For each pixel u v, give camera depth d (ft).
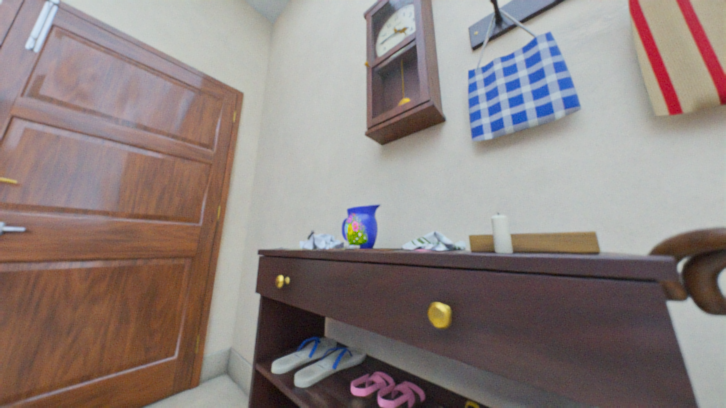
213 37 5.710
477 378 1.784
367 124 2.679
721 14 1.229
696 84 1.233
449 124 2.354
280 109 5.542
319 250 1.762
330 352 2.457
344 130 3.587
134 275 3.915
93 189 3.706
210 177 5.057
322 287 1.665
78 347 3.354
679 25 1.310
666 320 0.635
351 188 3.219
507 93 1.890
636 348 0.661
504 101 1.890
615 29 1.604
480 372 1.778
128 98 4.210
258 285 2.367
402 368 2.218
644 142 1.414
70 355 3.289
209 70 5.511
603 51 1.627
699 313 1.177
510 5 2.089
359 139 3.296
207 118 5.207
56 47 3.640
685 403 0.592
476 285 0.976
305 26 5.425
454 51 2.474
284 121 5.246
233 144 5.564
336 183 3.478
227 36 5.999
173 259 4.369
